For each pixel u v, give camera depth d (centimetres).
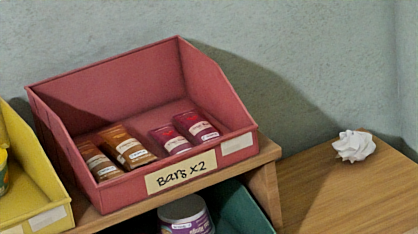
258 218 178.2
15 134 168.4
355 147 199.2
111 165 165.7
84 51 178.4
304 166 203.0
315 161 204.1
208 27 188.7
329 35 202.9
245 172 179.9
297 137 209.0
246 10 191.2
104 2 176.6
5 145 168.1
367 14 205.4
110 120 181.2
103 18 177.7
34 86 171.6
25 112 177.4
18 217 153.4
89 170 165.7
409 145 221.3
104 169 164.9
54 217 156.8
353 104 212.8
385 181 196.9
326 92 208.1
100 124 180.6
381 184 196.3
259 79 198.8
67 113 176.6
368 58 210.0
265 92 200.7
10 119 167.6
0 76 172.6
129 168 168.1
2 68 172.3
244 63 195.6
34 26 172.1
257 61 196.9
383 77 213.9
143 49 178.9
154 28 183.3
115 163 171.6
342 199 193.5
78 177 164.4
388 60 212.8
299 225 188.3
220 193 188.1
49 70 176.6
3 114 170.2
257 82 198.8
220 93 174.7
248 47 194.6
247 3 190.7
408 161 201.6
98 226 160.7
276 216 178.4
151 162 169.5
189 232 183.4
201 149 164.6
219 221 190.4
